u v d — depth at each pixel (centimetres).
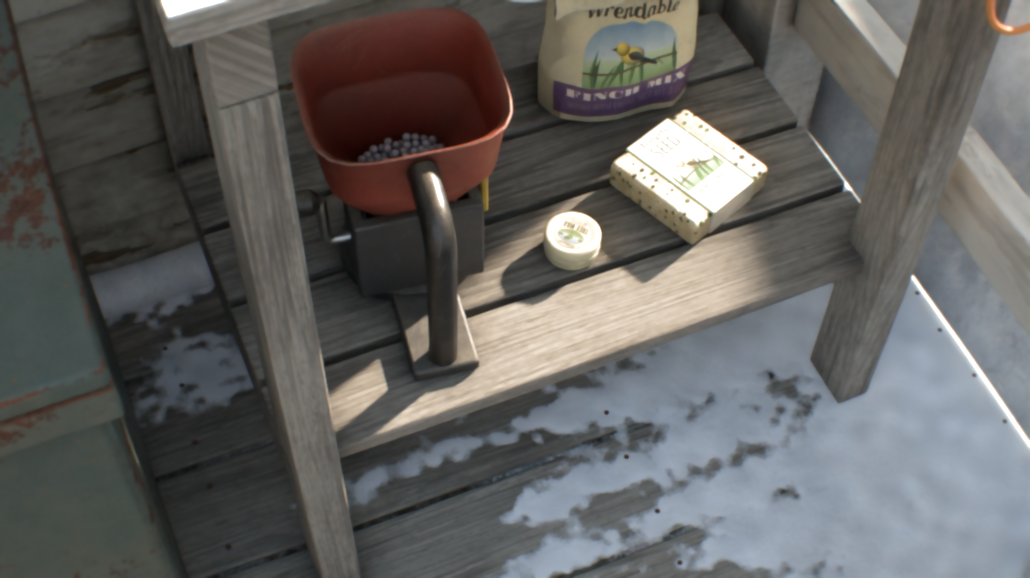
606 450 146.8
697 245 135.8
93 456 92.5
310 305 99.0
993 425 148.8
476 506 142.7
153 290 156.2
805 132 145.0
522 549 139.8
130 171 146.6
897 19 157.8
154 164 147.3
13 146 93.3
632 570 138.6
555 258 132.9
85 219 148.5
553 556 139.3
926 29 111.8
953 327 155.5
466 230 125.6
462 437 147.6
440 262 112.0
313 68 121.9
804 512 142.4
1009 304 131.0
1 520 93.8
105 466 94.0
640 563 139.1
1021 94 144.0
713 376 152.4
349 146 127.0
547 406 150.0
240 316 130.0
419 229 123.7
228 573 137.9
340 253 134.6
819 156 143.0
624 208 138.4
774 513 142.4
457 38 123.6
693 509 142.6
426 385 125.8
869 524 141.6
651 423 149.3
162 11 73.5
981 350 151.9
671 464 145.8
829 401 150.6
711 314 130.9
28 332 84.1
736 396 150.9
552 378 127.3
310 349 103.0
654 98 144.4
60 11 127.2
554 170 141.2
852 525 141.5
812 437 147.9
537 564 138.7
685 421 148.9
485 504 142.8
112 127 140.2
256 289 95.3
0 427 82.5
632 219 137.6
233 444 146.5
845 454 146.6
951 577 137.8
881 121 143.2
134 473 97.8
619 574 138.3
